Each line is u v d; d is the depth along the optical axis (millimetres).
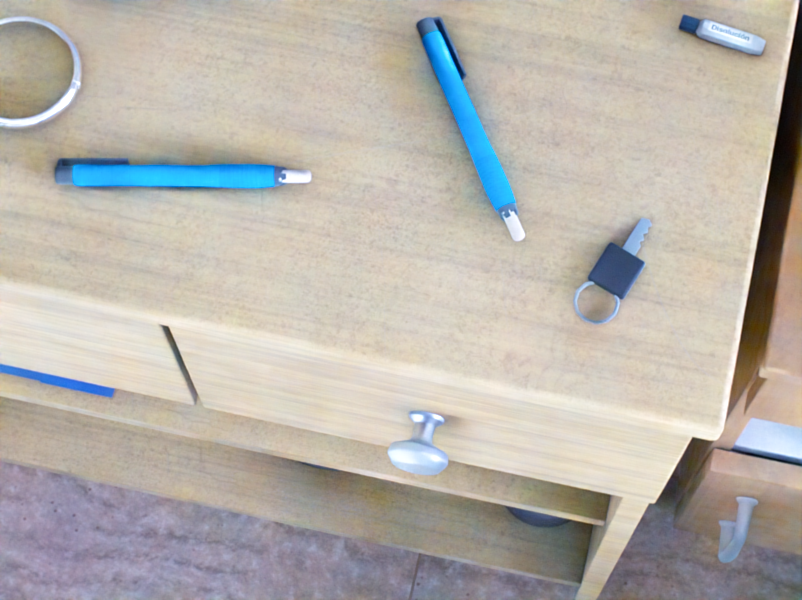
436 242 1019
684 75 1046
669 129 1036
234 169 1019
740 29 1054
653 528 1740
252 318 1007
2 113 1043
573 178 1029
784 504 1517
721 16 1056
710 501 1561
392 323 1006
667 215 1022
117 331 1090
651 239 1018
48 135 1039
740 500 1524
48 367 1214
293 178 1020
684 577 1726
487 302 1009
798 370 1162
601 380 996
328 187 1028
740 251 1016
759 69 1046
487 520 1654
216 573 1731
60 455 1674
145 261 1017
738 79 1045
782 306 1174
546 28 1055
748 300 1416
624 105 1041
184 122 1040
